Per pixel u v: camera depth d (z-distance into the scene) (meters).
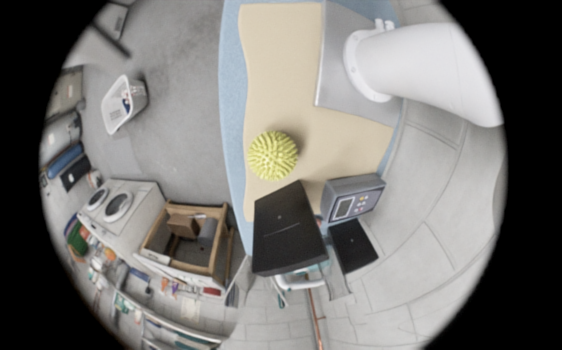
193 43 0.633
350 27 0.105
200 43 0.648
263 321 0.714
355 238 0.291
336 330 0.352
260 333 0.588
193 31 0.570
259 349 0.415
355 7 0.087
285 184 0.257
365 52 0.103
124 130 0.858
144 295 0.552
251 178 0.244
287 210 0.206
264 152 0.161
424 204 0.198
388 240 0.310
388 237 0.313
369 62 0.105
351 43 0.114
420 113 0.199
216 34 0.630
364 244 0.268
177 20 0.456
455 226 0.082
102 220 0.517
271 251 0.161
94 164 0.923
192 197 1.371
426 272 0.116
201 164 1.177
